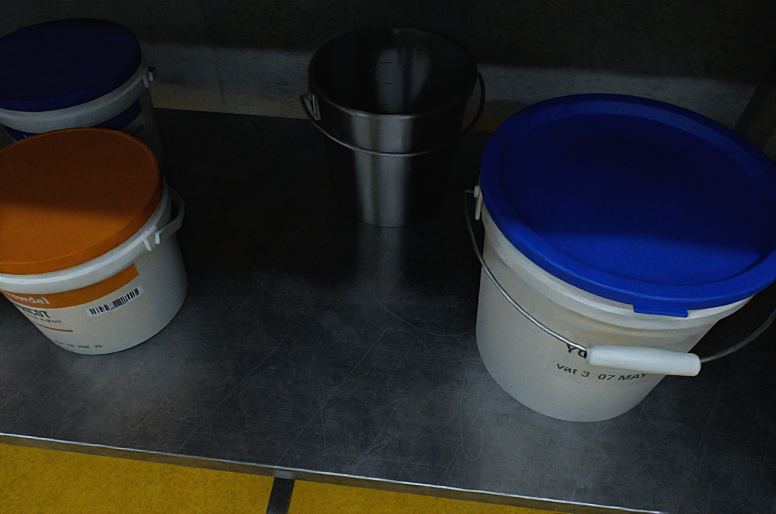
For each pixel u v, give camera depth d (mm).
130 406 667
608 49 945
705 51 929
